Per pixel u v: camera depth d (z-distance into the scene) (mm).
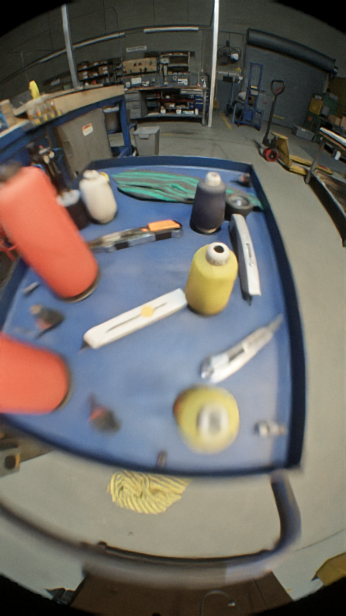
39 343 263
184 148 2045
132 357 257
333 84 1553
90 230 369
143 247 342
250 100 2467
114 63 2340
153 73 2817
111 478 632
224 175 471
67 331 273
